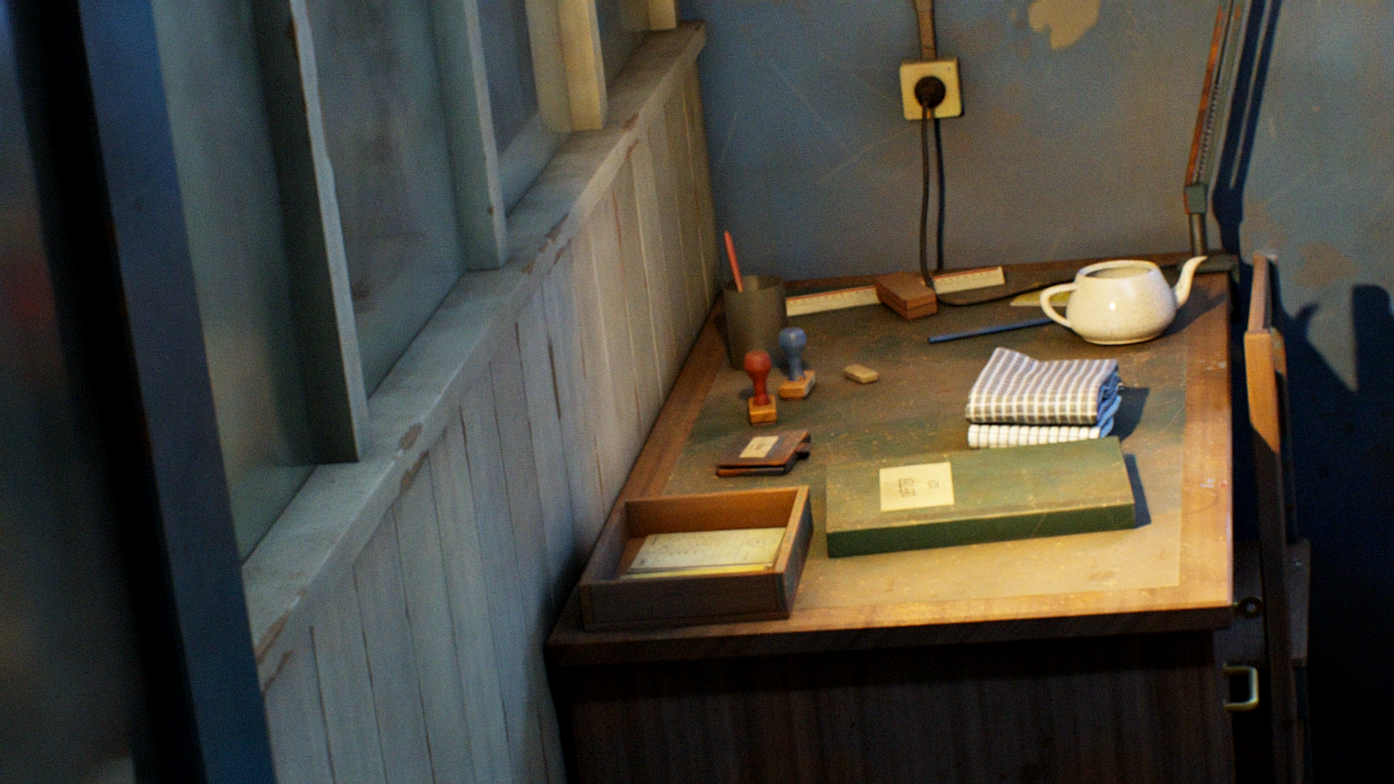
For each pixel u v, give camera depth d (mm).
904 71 4540
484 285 3396
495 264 3452
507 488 3352
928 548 3580
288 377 2872
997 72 4571
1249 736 4794
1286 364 4633
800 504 3605
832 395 4133
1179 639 3378
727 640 3422
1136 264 4240
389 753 2859
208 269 2809
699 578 3428
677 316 4336
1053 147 4590
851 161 4634
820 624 3408
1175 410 3927
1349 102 4518
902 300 4400
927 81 4526
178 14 2775
